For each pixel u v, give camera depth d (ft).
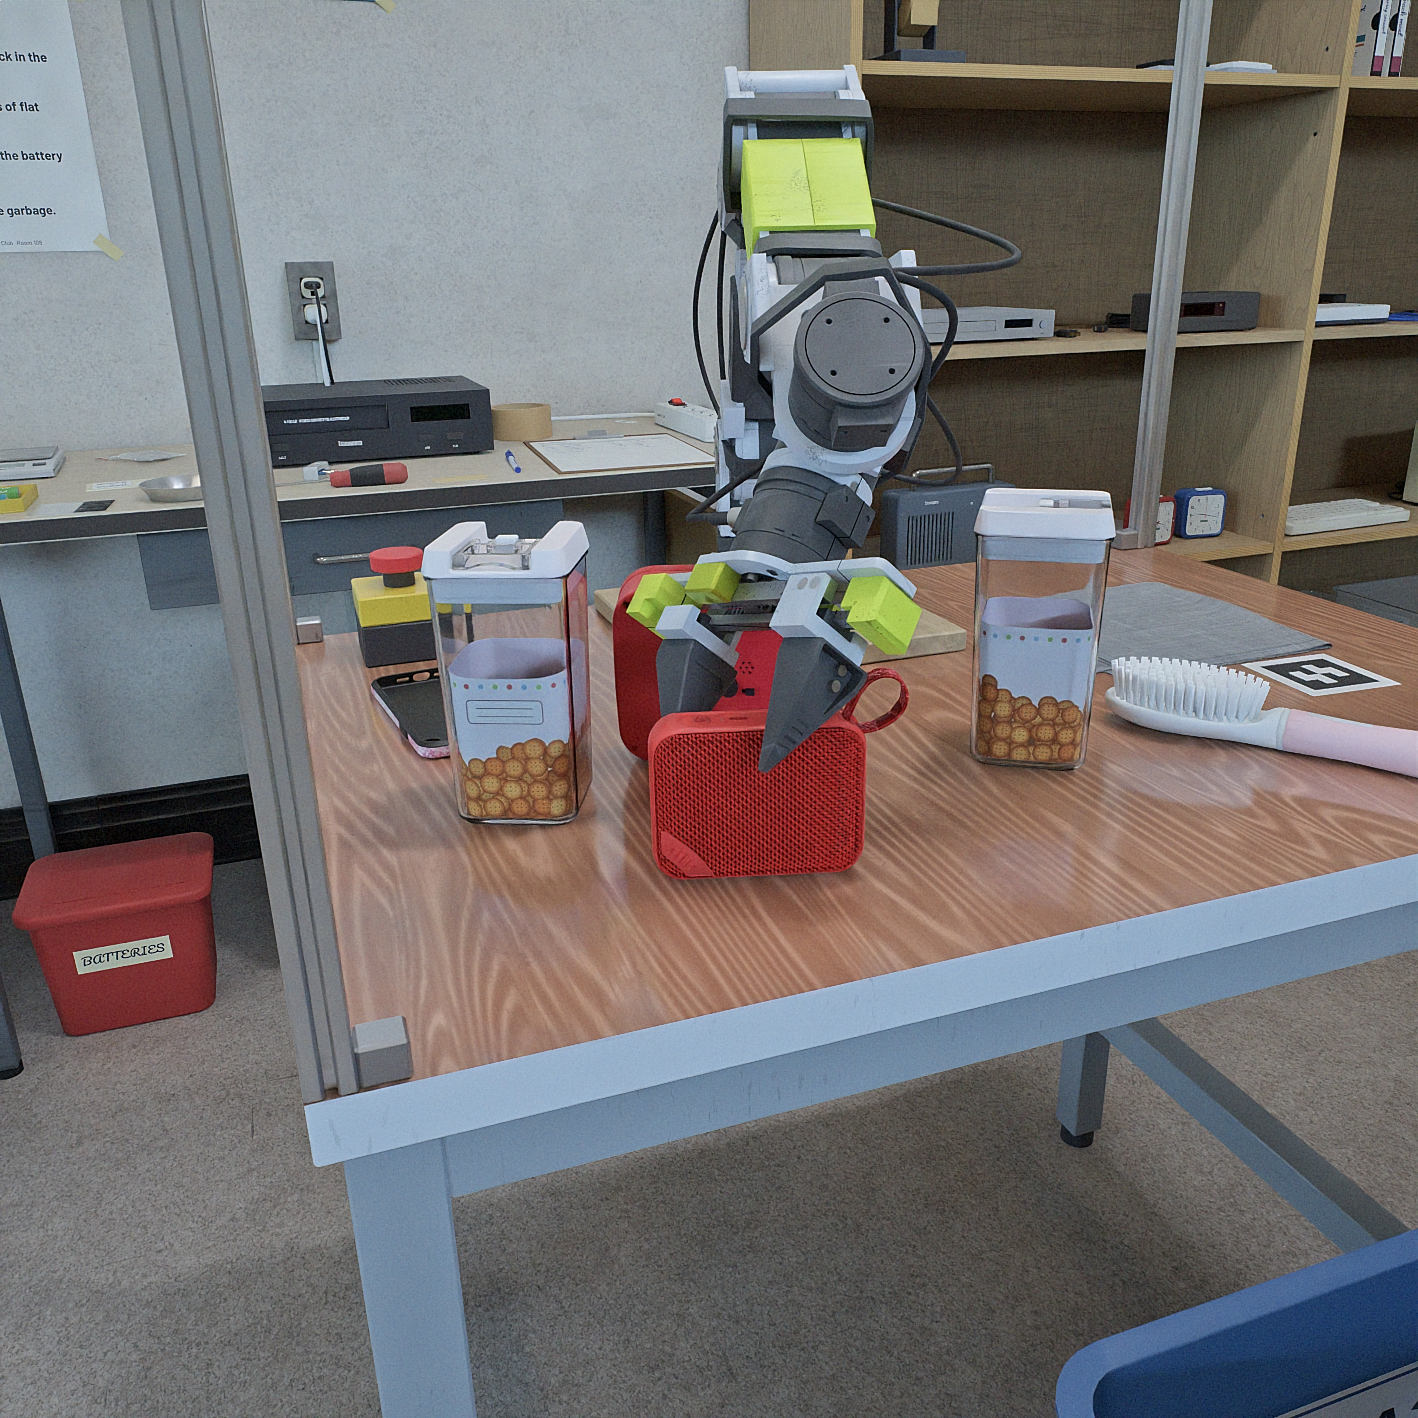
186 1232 4.442
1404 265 8.666
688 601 2.098
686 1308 4.074
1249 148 7.222
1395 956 5.987
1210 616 3.236
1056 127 7.446
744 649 2.270
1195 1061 4.104
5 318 5.978
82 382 6.177
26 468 5.379
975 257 7.541
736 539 1.940
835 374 1.736
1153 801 2.201
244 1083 5.244
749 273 1.981
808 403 1.783
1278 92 6.749
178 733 6.894
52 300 6.020
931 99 6.717
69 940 5.393
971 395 7.838
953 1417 3.673
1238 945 1.966
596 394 7.076
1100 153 7.600
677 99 6.704
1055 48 7.283
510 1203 4.544
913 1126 4.898
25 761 6.420
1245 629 3.121
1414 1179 4.563
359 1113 1.482
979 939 1.773
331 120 6.176
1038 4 7.162
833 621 1.792
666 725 1.888
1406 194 8.476
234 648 1.257
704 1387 3.788
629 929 1.820
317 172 6.230
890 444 1.864
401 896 1.929
